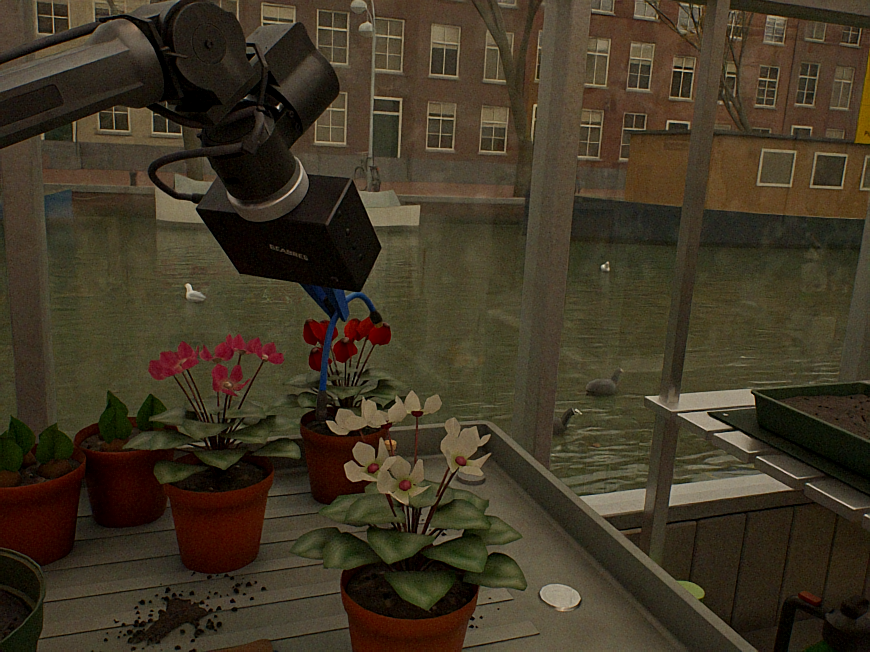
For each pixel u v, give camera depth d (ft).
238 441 3.432
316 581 2.650
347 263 1.999
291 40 1.813
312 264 2.053
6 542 2.568
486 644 2.358
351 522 2.013
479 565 1.869
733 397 4.271
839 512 2.996
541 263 3.995
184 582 2.594
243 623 2.397
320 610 2.485
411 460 3.724
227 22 1.632
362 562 1.861
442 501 2.060
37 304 3.125
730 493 4.813
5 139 1.378
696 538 4.688
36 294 3.115
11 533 2.557
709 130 3.815
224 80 1.651
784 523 4.914
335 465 3.133
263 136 1.775
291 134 1.867
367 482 3.221
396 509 2.042
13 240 3.043
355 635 2.024
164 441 2.514
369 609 1.996
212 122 1.694
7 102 1.363
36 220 3.088
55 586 2.539
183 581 2.598
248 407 2.706
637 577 2.611
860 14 4.259
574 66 3.715
